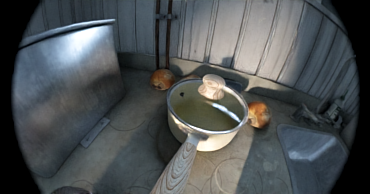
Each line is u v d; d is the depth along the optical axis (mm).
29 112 66
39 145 78
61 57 113
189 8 335
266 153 212
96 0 347
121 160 177
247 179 165
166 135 245
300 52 291
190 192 148
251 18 297
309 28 221
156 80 371
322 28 186
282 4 221
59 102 125
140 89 384
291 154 348
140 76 466
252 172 177
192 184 160
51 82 104
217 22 343
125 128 242
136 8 365
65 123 140
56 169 103
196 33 389
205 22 355
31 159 56
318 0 165
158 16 339
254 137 255
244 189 148
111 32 210
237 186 155
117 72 278
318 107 257
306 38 249
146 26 411
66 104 141
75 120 166
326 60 242
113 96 284
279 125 290
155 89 393
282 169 171
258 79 405
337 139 204
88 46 163
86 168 140
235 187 154
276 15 253
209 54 426
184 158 122
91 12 392
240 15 304
